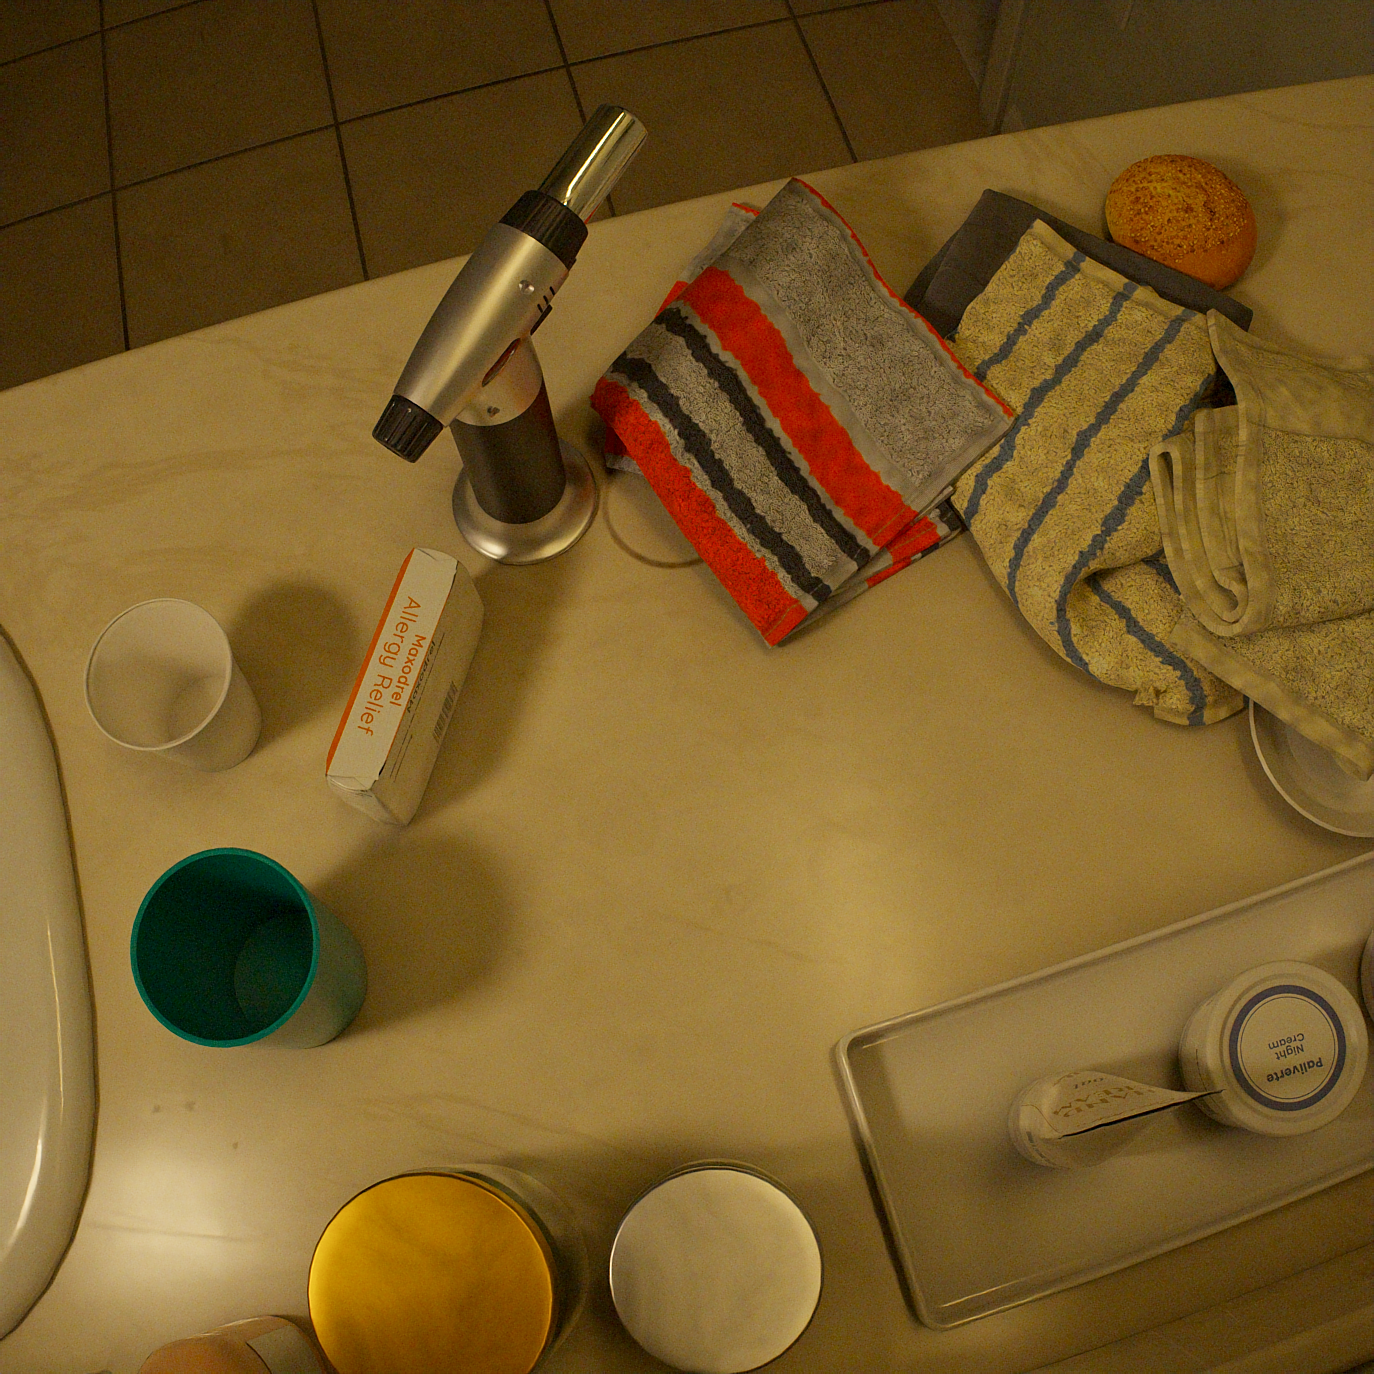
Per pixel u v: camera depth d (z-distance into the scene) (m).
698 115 1.747
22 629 0.622
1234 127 0.697
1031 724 0.597
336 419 0.651
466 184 1.721
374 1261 0.435
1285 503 0.579
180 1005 0.499
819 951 0.570
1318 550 0.567
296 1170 0.545
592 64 1.779
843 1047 0.536
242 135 1.761
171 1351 0.442
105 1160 0.547
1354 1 0.935
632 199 1.707
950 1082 0.548
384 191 1.722
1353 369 0.633
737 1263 0.438
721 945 0.571
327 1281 0.433
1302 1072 0.498
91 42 1.831
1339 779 0.581
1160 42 1.248
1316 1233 0.526
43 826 0.578
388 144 1.746
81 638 0.620
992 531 0.600
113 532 0.636
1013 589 0.598
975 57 1.769
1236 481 0.580
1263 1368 0.422
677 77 1.769
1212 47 1.159
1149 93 1.305
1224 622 0.566
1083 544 0.574
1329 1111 0.491
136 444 0.650
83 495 0.643
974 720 0.599
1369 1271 0.475
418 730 0.560
